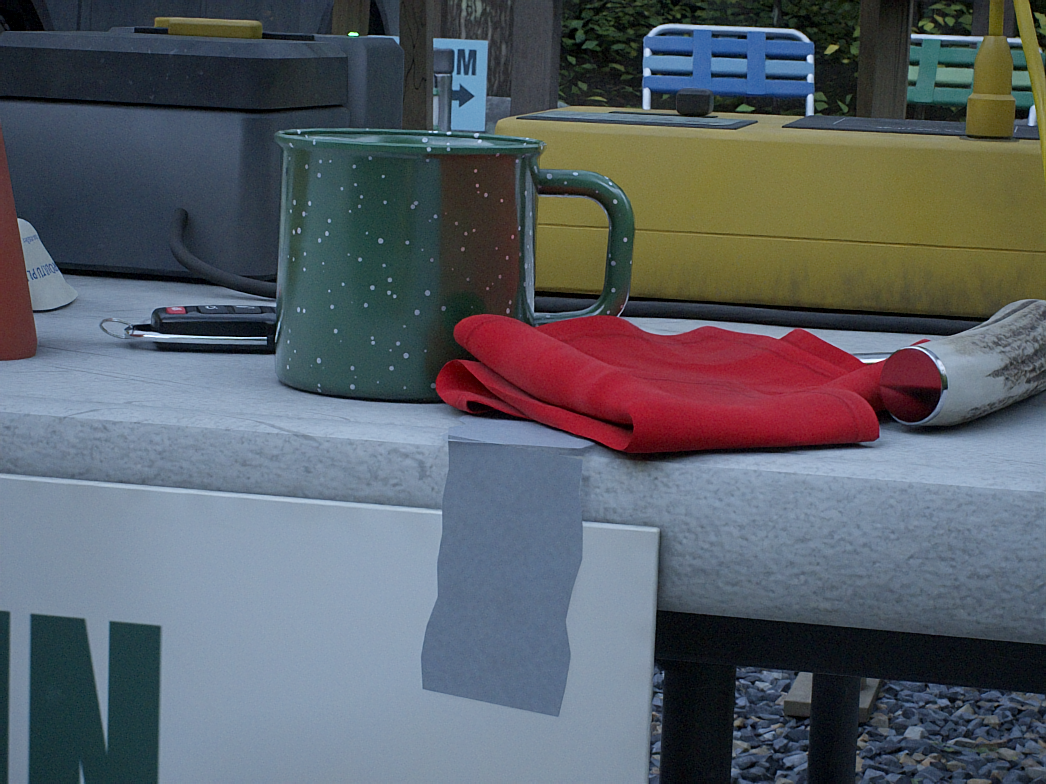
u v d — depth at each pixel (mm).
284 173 850
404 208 825
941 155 1102
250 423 788
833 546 749
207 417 793
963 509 739
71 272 1170
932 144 1103
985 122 1114
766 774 3080
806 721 3321
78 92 1142
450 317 833
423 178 824
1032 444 804
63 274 1161
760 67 7374
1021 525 736
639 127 1126
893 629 752
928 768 3108
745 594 756
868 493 745
